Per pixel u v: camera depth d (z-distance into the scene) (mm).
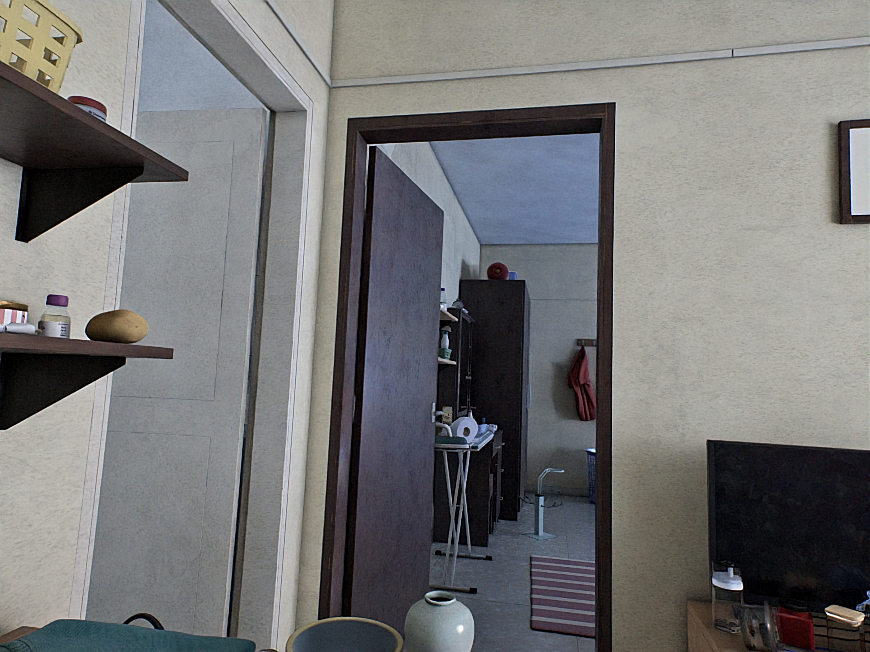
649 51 1936
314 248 2055
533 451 6273
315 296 2071
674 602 1740
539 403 6316
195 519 1869
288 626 1918
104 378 1111
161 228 2006
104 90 1101
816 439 1712
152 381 1948
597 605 1789
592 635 2704
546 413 6289
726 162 1847
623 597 1770
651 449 1799
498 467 4636
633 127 1919
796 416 1728
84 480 1070
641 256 1868
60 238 1008
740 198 1827
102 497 1932
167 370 1943
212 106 2260
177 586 1854
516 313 5083
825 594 1536
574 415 6227
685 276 1834
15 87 672
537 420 6300
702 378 1791
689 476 1769
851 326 1726
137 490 1914
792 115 1823
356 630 814
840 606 1452
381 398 2328
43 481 987
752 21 1880
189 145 2022
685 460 1776
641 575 1766
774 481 1587
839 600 1528
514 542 4230
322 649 794
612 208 1905
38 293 968
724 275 1811
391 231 2417
